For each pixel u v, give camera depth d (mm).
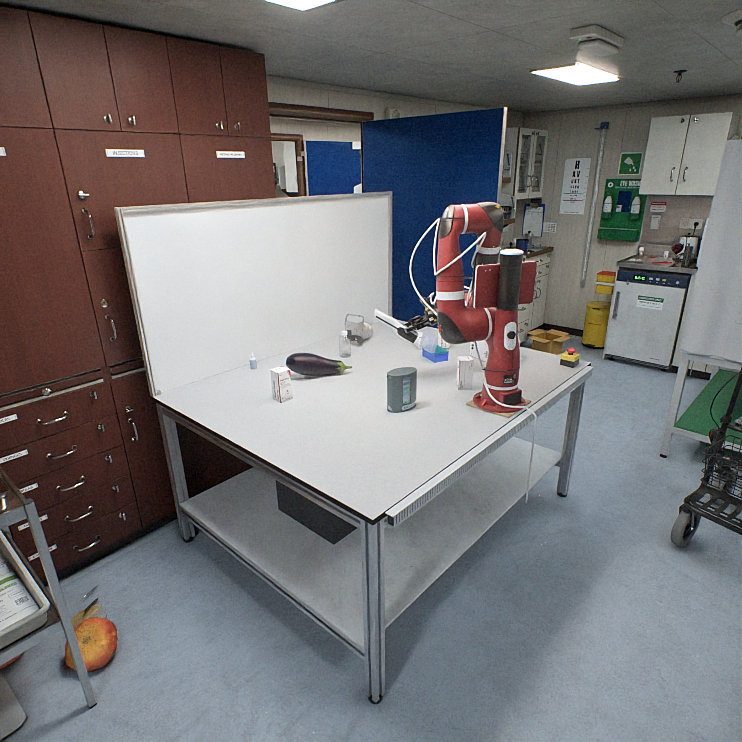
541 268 5221
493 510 2306
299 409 2071
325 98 3301
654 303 4307
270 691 1767
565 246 5274
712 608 2070
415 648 1918
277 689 1774
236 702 1733
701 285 2729
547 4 1767
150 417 2361
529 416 2009
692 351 2834
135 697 1755
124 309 2156
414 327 2180
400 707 1708
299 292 2708
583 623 2011
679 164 4155
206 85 2188
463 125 3093
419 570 1967
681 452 3202
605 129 4710
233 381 2361
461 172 3191
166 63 2048
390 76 3062
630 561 2324
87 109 1882
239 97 2313
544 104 4521
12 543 1911
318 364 2344
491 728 1639
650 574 2248
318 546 2102
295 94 3127
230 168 2363
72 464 2148
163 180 2149
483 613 2064
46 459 2066
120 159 2006
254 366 2495
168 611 2098
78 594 2191
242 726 1657
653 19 1968
